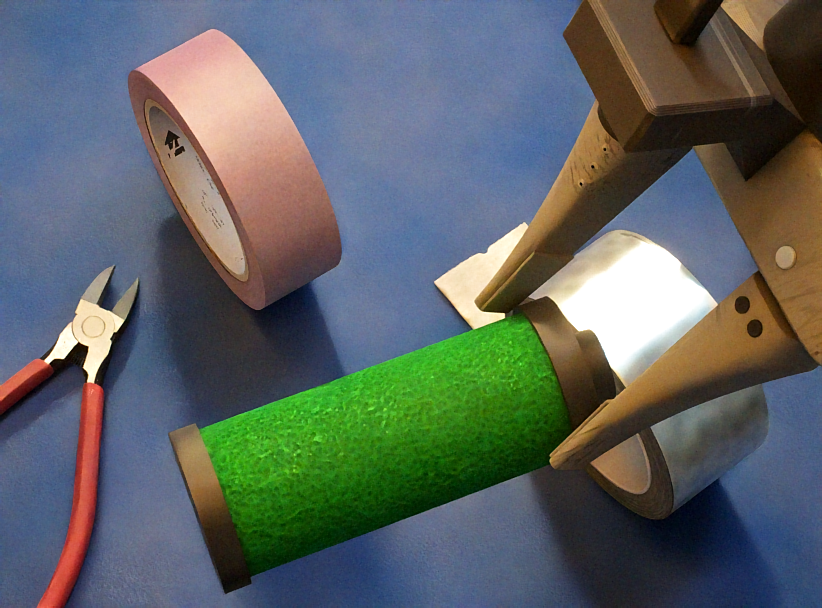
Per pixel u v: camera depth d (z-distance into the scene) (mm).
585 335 621
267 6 977
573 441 593
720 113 485
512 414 601
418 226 939
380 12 979
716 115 485
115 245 927
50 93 954
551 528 889
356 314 921
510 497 894
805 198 524
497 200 946
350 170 947
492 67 972
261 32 972
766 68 519
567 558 885
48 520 878
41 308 914
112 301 917
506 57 974
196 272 925
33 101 952
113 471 888
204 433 602
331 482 593
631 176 590
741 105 487
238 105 834
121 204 935
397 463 596
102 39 966
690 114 480
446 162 952
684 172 957
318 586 874
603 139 581
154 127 898
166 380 905
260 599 871
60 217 931
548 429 605
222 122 831
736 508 897
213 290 922
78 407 898
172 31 969
